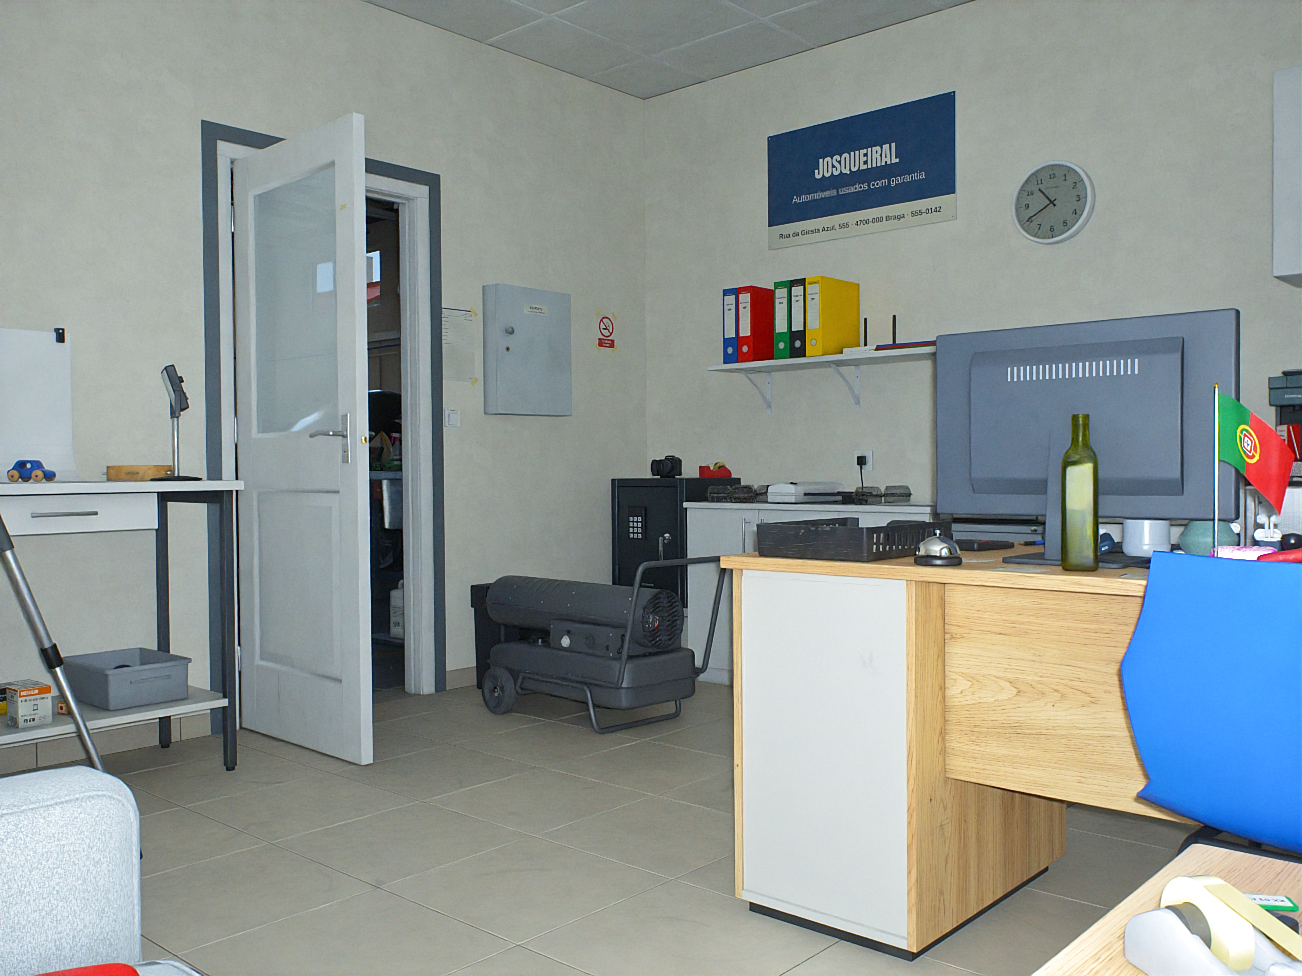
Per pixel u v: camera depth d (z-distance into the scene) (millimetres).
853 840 2142
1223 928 726
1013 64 4280
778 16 4518
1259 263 3735
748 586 2294
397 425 14097
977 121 4380
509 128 4888
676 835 2800
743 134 5129
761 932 2213
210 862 2635
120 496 3183
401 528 5230
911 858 2047
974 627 2077
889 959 2087
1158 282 3948
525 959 2100
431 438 4594
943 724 2117
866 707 2117
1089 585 1793
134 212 3695
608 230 5350
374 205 14425
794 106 4942
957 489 2191
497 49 4835
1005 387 2103
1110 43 4040
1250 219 3750
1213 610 1301
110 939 1144
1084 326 2021
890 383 4656
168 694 3382
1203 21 3834
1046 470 2054
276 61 4068
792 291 4610
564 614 4080
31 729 3033
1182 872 967
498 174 4844
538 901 2381
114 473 3465
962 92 4419
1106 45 4049
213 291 3891
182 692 3414
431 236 4576
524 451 4966
